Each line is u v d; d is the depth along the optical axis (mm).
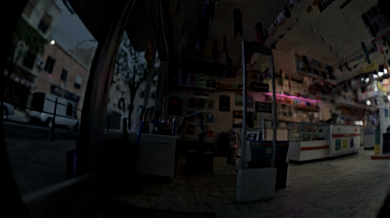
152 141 1624
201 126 2790
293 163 3083
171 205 1075
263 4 2374
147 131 1883
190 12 2814
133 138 1654
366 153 2793
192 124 4651
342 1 1608
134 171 1214
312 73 3428
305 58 3370
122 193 1119
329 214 696
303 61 3439
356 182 1092
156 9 2312
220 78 5029
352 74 4063
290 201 1103
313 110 5457
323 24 2395
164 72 4332
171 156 1685
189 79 4662
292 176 1970
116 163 1353
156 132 1836
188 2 2536
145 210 905
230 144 3242
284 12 2298
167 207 1029
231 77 4981
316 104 5332
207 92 4904
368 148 3358
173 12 2815
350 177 1333
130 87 7230
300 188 1401
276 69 5004
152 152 1661
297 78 5472
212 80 4764
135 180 1213
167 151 1688
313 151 2987
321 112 5525
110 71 1101
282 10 2395
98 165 961
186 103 4750
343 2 1615
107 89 1087
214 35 3566
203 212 994
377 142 1946
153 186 1464
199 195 1358
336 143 3059
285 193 1323
